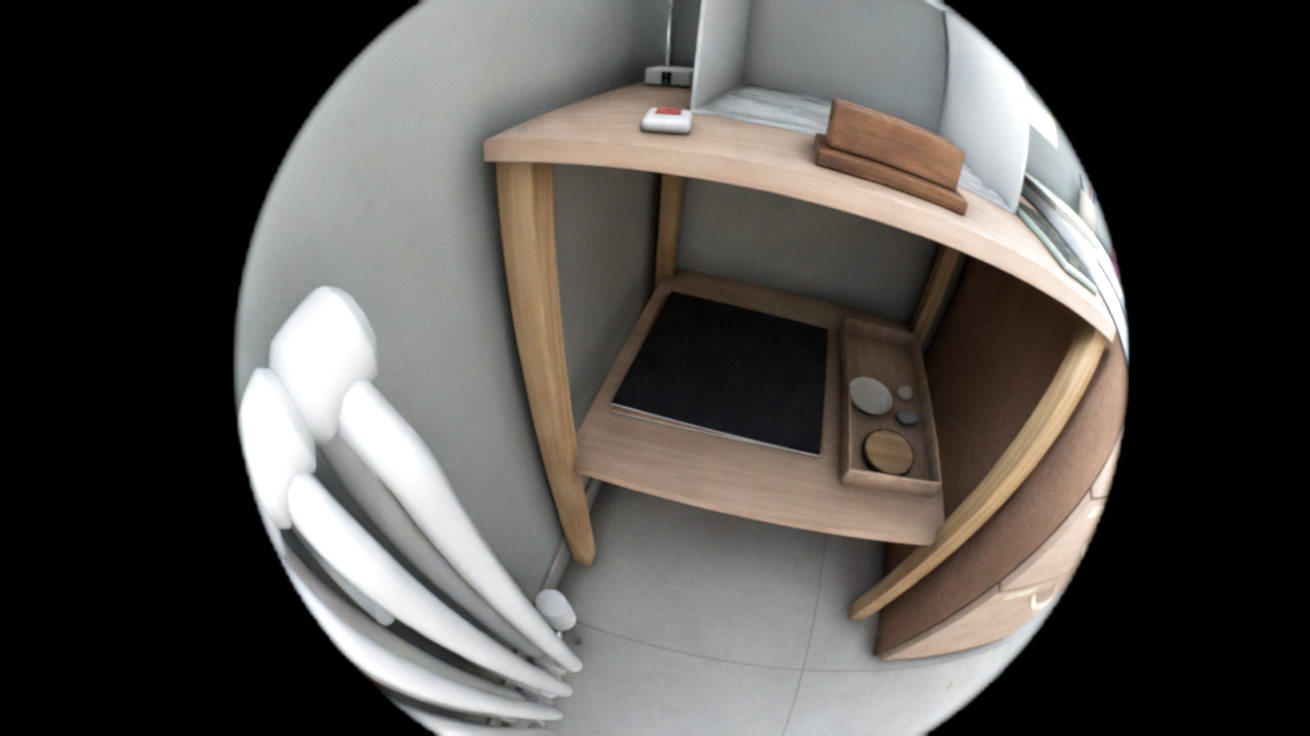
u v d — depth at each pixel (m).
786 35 0.494
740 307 0.821
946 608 0.463
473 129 0.270
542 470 0.586
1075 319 0.328
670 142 0.260
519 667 0.239
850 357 0.750
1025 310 0.474
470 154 0.280
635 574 0.756
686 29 0.602
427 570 0.247
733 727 0.523
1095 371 0.269
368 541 0.106
